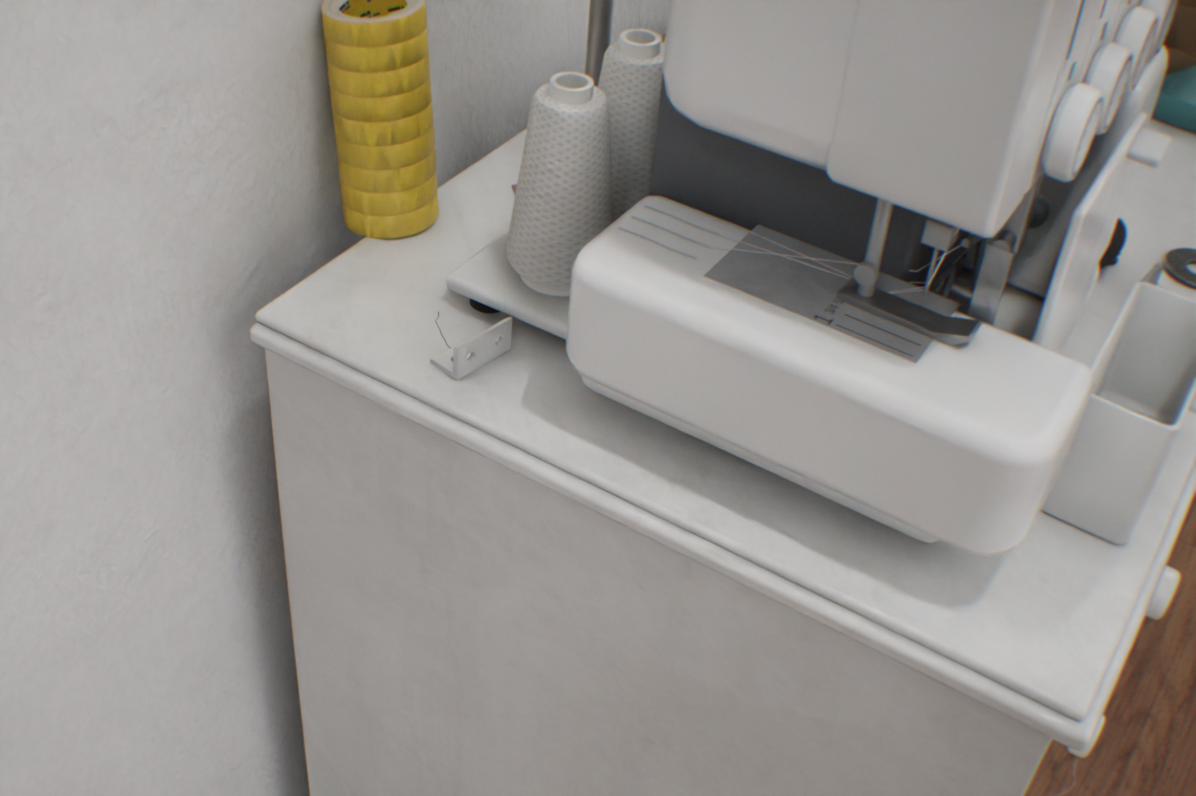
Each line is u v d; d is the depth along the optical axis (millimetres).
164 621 855
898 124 482
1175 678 1585
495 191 828
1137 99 602
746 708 667
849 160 503
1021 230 555
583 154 658
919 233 586
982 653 555
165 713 898
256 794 1051
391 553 786
